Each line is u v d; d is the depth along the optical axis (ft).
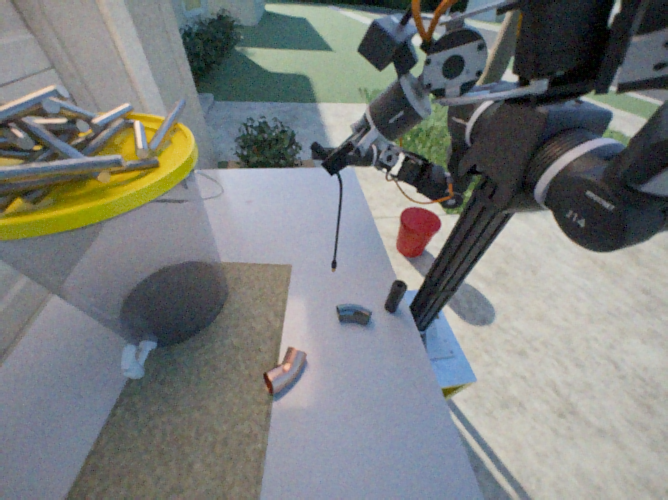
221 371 1.694
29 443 1.394
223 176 3.416
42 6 2.766
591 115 1.093
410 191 7.986
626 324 5.010
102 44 3.050
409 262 5.852
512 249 6.359
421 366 1.803
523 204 1.291
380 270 2.408
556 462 3.426
